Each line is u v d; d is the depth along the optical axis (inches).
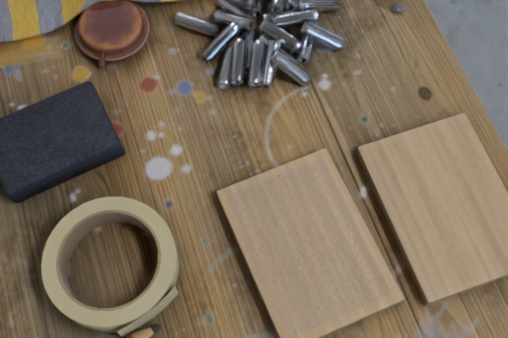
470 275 20.29
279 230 20.88
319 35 23.32
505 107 61.50
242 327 20.17
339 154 22.43
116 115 23.05
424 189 21.40
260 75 22.79
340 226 20.93
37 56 24.01
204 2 24.92
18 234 21.36
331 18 24.61
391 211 21.11
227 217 21.08
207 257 21.04
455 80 23.54
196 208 21.69
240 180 22.07
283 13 24.12
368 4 24.85
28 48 24.13
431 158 21.83
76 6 24.27
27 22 24.46
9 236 21.34
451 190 21.39
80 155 21.37
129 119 23.01
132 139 22.68
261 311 20.36
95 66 23.83
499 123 60.85
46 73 23.73
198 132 22.78
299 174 21.63
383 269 20.37
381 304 19.95
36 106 22.08
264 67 23.10
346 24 24.50
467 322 20.20
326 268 20.39
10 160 21.31
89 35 23.42
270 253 20.59
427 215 21.06
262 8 24.31
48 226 21.47
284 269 20.39
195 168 22.25
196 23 23.95
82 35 23.43
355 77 23.61
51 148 21.47
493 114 61.22
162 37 24.31
